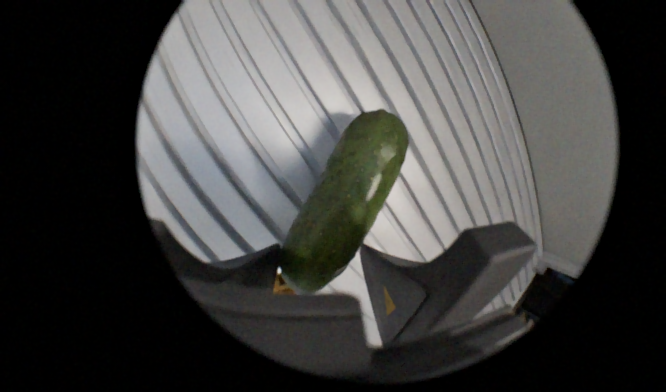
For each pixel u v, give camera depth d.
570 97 0.224
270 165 0.170
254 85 0.152
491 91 0.282
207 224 0.136
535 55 0.237
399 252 0.219
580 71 0.193
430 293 0.052
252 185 0.154
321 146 0.178
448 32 0.241
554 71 0.225
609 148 0.199
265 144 0.158
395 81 0.209
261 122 0.156
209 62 0.142
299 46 0.166
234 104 0.146
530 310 1.940
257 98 0.153
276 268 0.107
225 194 0.144
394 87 0.209
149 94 0.111
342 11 0.181
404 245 0.221
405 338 0.061
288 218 0.167
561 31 0.186
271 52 0.156
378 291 0.092
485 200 0.284
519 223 0.342
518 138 0.321
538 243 0.404
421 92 0.224
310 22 0.170
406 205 0.220
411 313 0.059
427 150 0.230
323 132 0.179
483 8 0.256
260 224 0.156
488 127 0.282
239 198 0.149
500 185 0.300
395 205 0.214
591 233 0.278
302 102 0.170
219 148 0.141
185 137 0.128
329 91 0.180
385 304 0.081
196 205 0.132
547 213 0.369
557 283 1.319
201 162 0.135
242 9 0.141
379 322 0.087
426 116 0.230
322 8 0.172
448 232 0.252
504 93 0.298
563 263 0.367
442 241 0.248
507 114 0.309
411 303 0.060
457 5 0.250
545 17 0.193
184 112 0.128
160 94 0.116
